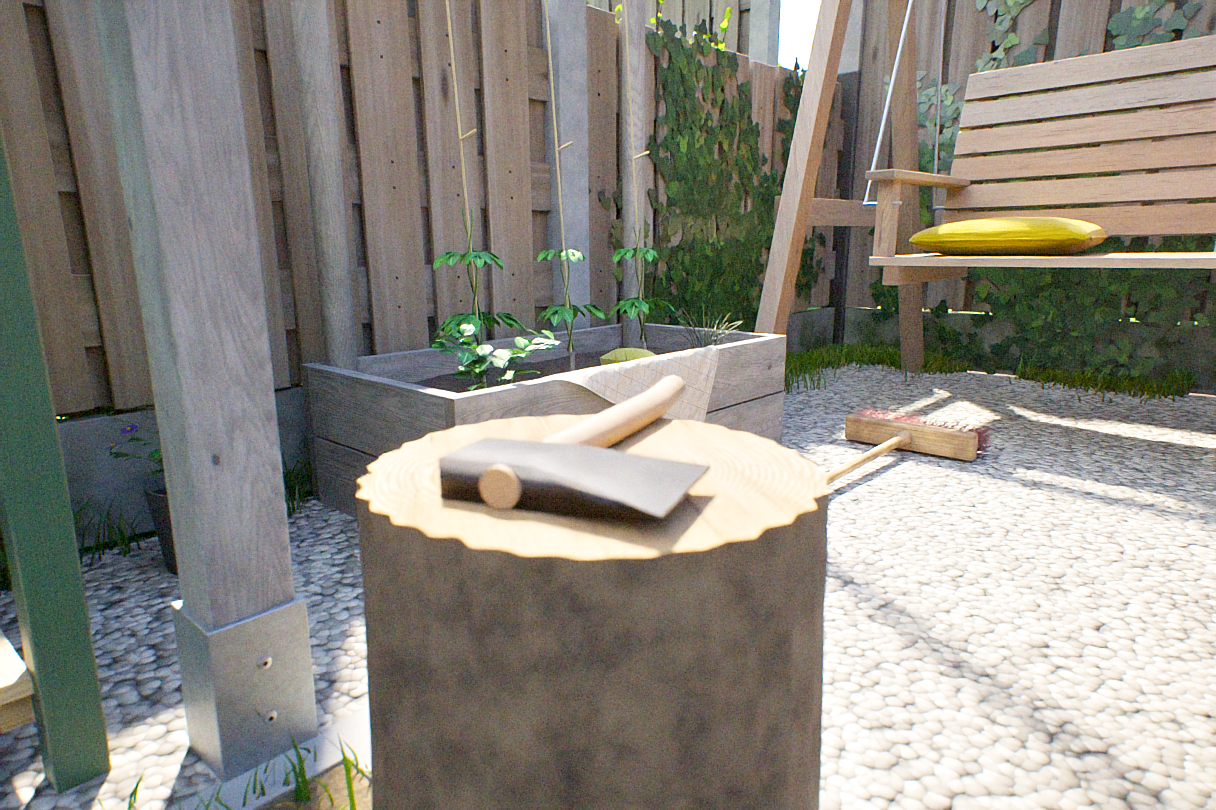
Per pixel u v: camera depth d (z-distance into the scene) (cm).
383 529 44.2
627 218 203.2
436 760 44.0
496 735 40.9
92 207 124.9
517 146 186.2
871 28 299.0
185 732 81.8
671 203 232.1
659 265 233.0
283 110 144.5
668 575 38.3
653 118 221.4
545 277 201.3
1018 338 280.7
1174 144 199.1
